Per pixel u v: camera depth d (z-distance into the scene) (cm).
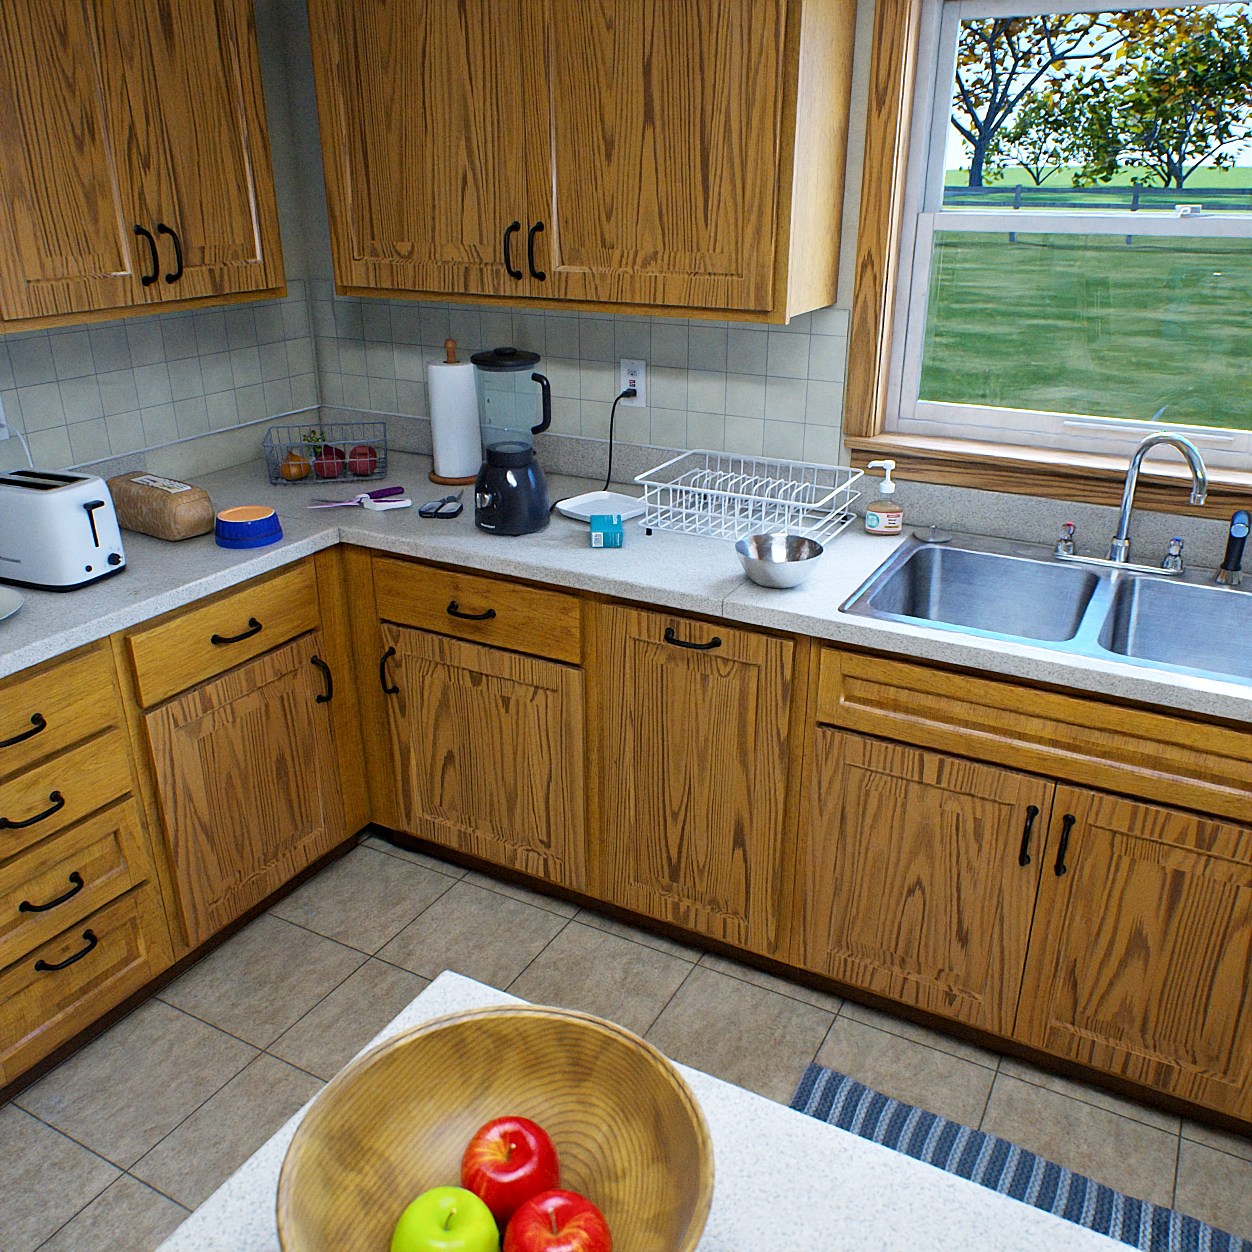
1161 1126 204.4
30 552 205.2
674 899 237.3
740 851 224.5
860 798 206.1
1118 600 212.5
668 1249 75.7
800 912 224.4
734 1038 225.3
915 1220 83.6
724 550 229.6
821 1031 227.1
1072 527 221.0
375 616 254.6
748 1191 86.0
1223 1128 203.3
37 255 205.4
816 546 212.4
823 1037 225.5
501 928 258.1
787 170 203.7
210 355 282.3
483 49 223.0
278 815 247.9
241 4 234.0
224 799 232.4
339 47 239.9
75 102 206.1
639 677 221.9
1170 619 213.1
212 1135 203.1
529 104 221.9
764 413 254.2
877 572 215.7
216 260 241.5
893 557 224.1
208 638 220.3
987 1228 82.9
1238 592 206.2
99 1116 207.2
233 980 241.8
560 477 283.9
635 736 227.9
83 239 212.6
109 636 202.3
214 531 242.4
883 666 194.1
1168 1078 194.7
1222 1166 196.2
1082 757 182.6
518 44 218.7
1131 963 190.7
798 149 203.3
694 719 218.2
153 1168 196.4
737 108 202.7
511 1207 78.9
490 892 270.9
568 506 256.3
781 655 203.4
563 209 226.9
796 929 226.4
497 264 239.0
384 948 251.6
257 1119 206.4
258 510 238.0
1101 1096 211.1
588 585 217.6
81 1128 204.6
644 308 227.3
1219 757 172.2
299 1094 212.0
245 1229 83.0
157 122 221.9
